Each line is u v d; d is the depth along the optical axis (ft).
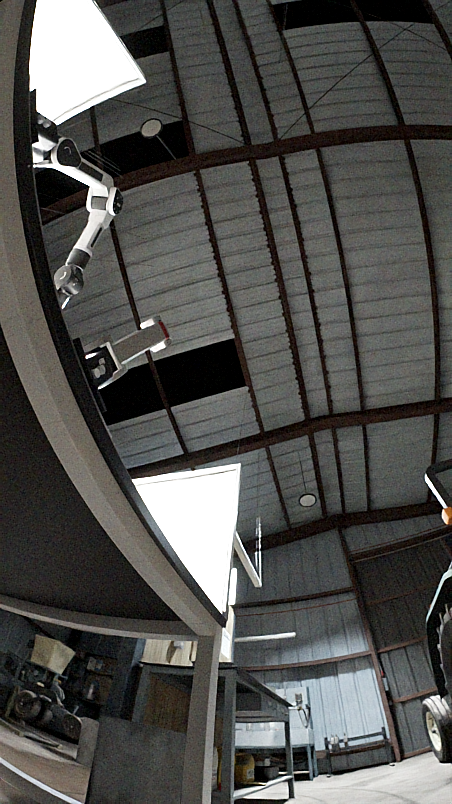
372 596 15.406
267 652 12.850
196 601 1.852
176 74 8.597
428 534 17.295
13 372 1.108
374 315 15.597
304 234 14.036
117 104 9.070
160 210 12.353
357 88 9.636
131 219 12.178
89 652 12.710
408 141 10.309
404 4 5.469
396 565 16.945
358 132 9.885
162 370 15.657
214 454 16.360
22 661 5.669
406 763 4.859
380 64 8.167
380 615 13.981
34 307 0.946
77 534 1.579
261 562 19.421
